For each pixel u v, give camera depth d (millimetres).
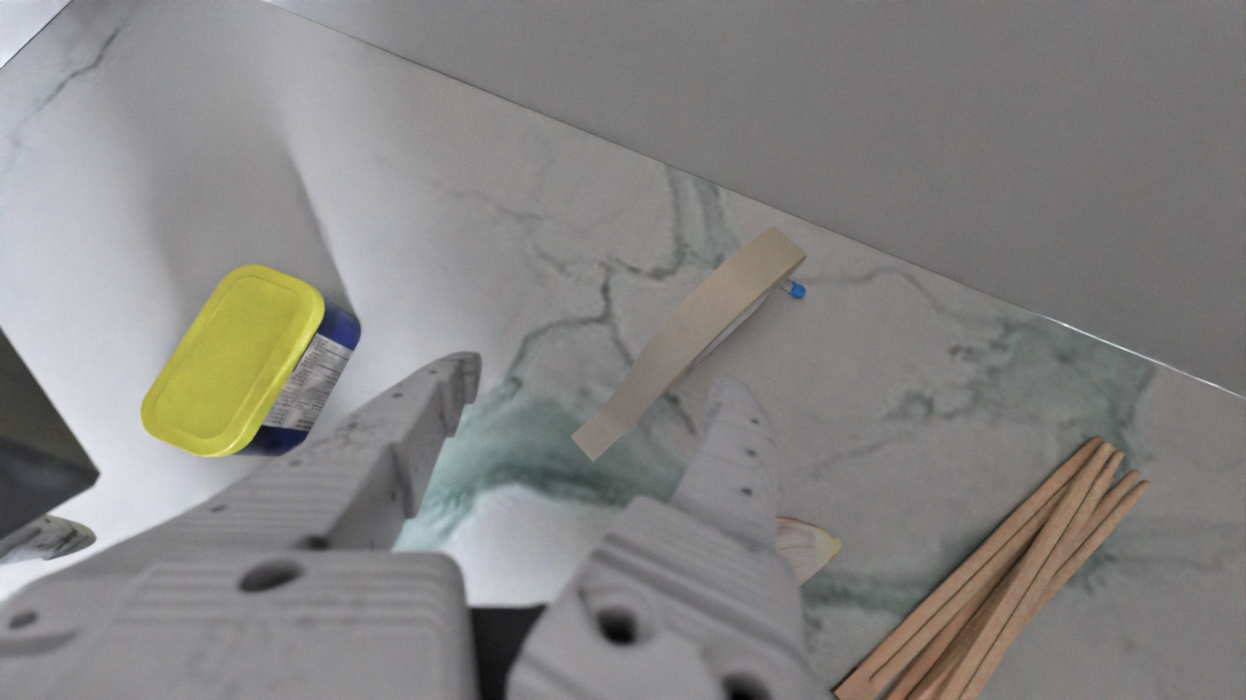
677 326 191
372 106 325
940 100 199
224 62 334
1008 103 188
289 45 339
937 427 269
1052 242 238
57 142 314
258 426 222
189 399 218
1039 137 195
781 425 268
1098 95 173
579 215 303
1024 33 166
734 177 297
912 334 284
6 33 325
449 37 296
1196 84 158
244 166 310
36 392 72
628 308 286
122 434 262
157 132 317
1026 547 247
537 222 302
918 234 272
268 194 305
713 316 185
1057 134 191
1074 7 154
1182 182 187
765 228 302
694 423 267
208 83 328
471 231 299
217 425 215
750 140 264
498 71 305
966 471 262
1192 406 274
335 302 285
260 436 228
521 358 277
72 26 341
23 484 62
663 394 246
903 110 210
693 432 266
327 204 303
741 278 185
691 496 64
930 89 197
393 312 284
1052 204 219
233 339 226
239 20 344
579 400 270
